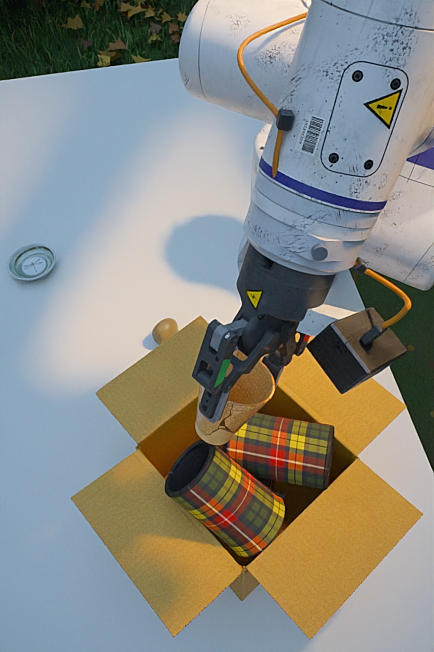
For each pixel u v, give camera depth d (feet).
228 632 2.378
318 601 1.906
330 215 1.248
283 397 2.457
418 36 1.058
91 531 2.643
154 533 2.072
